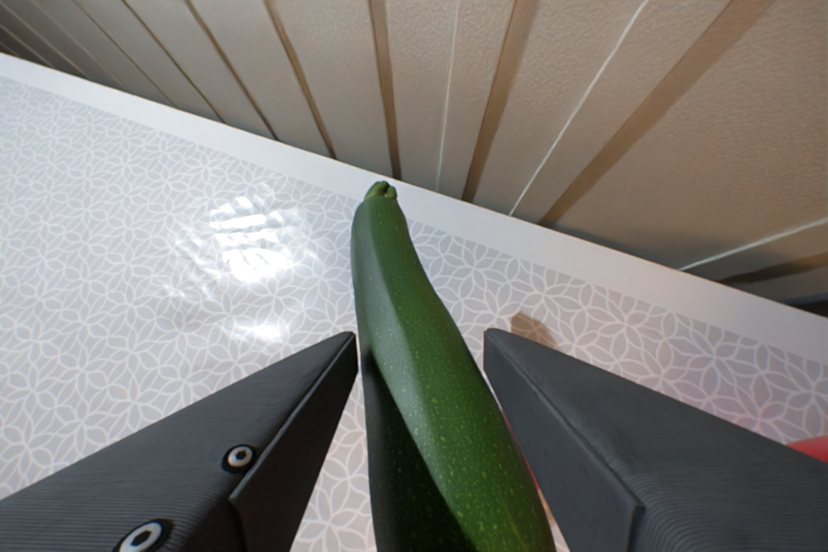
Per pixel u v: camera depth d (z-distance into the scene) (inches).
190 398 9.84
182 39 18.07
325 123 19.93
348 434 9.08
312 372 2.49
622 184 14.54
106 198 13.18
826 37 7.67
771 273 15.88
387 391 3.19
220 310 10.83
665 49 9.05
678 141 11.58
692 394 8.72
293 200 12.32
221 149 13.70
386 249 4.65
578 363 2.43
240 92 20.33
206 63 18.94
